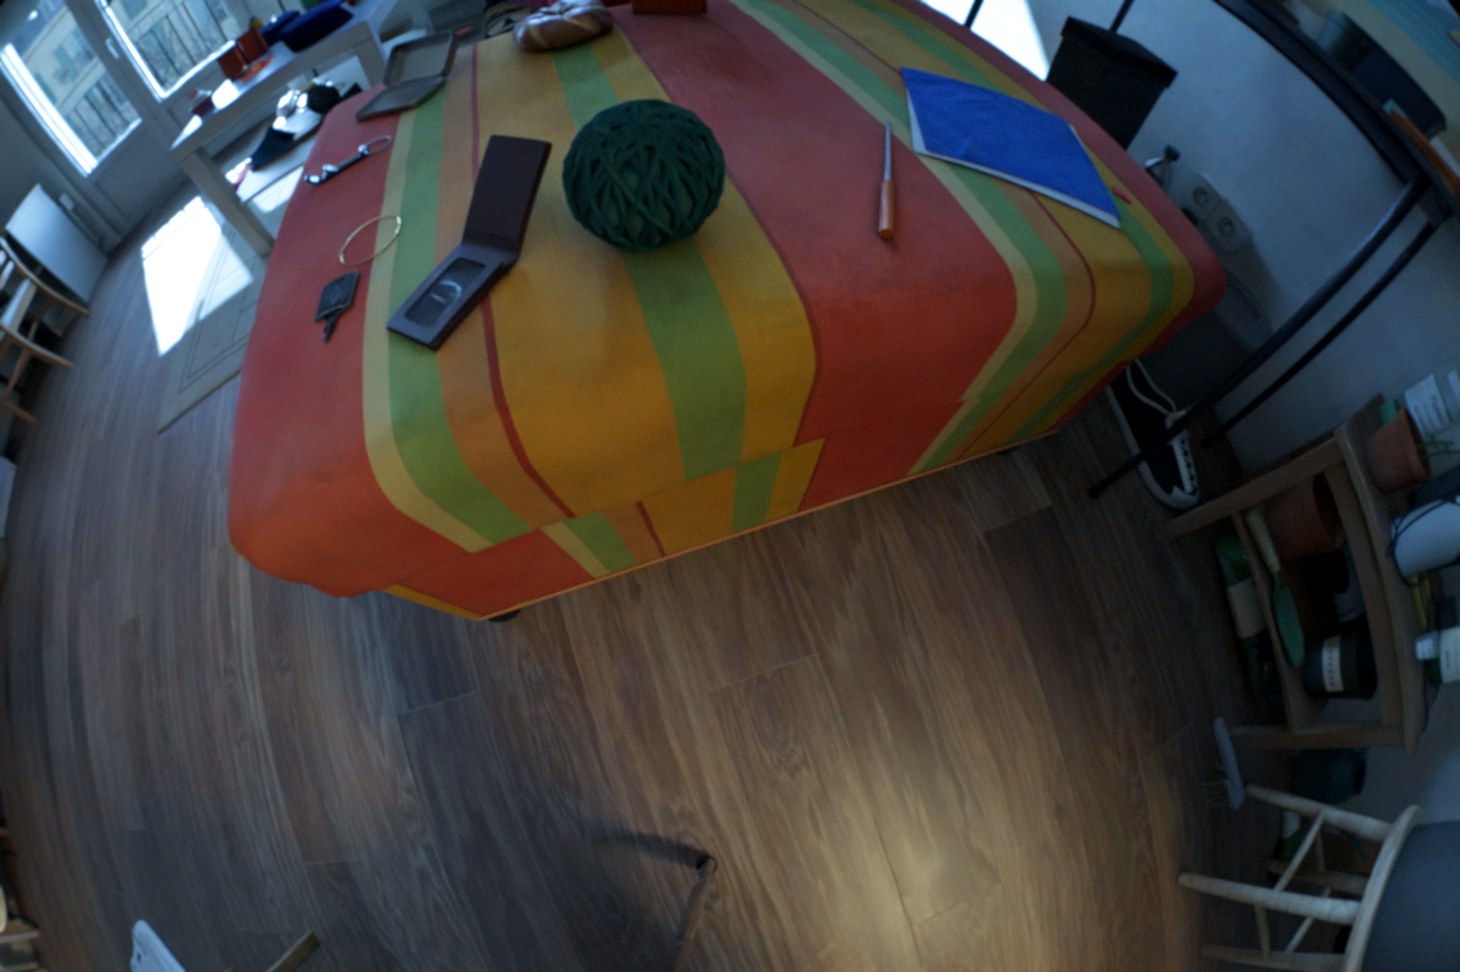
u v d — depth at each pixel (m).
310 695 0.609
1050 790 0.588
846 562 0.671
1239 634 0.608
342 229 0.270
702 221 0.220
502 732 0.609
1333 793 0.439
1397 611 0.251
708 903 0.556
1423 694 0.216
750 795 0.594
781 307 0.241
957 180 0.272
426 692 0.619
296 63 0.476
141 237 1.045
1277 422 0.610
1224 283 0.289
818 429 0.339
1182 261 0.274
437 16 1.215
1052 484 0.706
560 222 0.256
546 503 0.302
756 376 0.253
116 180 0.811
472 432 0.228
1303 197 0.349
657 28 0.347
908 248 0.252
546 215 0.259
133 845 0.484
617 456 0.263
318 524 0.224
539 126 0.297
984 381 0.341
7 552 0.630
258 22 0.518
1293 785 0.553
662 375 0.238
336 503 0.223
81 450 0.739
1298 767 0.551
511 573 0.449
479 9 1.270
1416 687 0.221
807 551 0.675
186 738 0.570
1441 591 0.253
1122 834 0.563
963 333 0.264
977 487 0.702
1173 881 0.531
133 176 0.884
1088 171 0.288
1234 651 0.633
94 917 0.379
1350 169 0.220
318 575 0.262
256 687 0.606
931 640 0.645
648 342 0.234
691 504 0.438
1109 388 0.737
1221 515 0.561
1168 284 0.275
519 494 0.281
